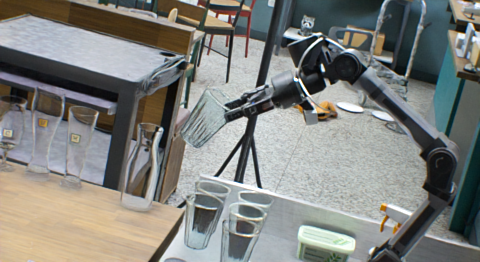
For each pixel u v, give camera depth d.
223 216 2.399
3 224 2.117
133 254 2.114
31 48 3.143
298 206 2.355
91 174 3.210
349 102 7.880
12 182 2.360
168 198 4.954
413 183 6.114
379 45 8.967
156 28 4.373
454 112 5.673
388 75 8.050
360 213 5.360
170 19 5.424
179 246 2.208
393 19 9.307
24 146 3.330
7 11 4.488
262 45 9.408
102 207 2.331
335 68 1.895
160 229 2.279
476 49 5.846
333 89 8.215
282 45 9.521
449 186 1.872
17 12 4.480
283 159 6.013
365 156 6.468
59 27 3.529
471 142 5.700
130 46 3.477
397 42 9.300
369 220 2.332
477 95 5.622
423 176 6.310
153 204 2.421
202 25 5.954
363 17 9.357
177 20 7.539
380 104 1.895
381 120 7.527
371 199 5.633
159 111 4.475
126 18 4.388
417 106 8.283
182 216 2.416
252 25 9.584
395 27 9.324
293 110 7.237
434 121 6.600
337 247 2.246
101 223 2.238
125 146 3.052
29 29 3.397
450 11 8.922
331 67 1.897
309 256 2.268
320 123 7.042
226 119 1.925
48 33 3.400
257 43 9.451
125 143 3.047
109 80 3.011
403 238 1.942
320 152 6.332
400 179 6.136
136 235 2.216
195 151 5.790
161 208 2.406
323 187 5.656
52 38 3.340
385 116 7.646
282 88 1.919
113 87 3.013
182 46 4.372
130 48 3.446
